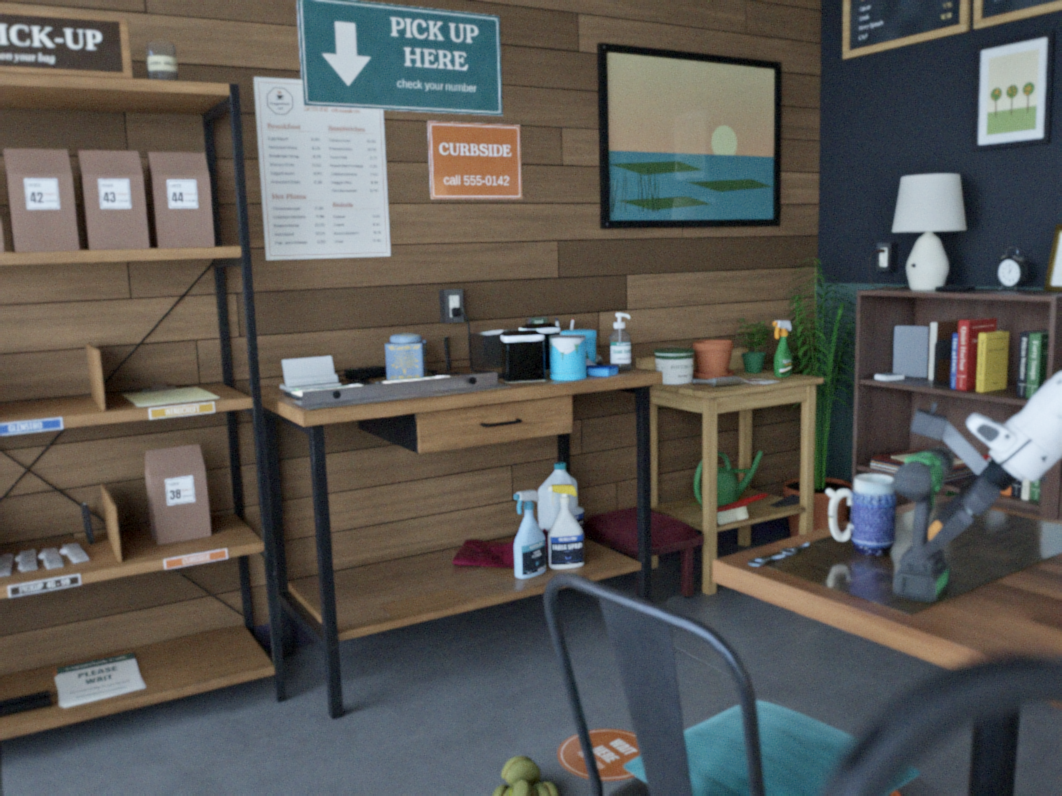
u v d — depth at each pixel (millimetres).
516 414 2844
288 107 2948
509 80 3326
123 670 2740
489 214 3353
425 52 3151
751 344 3888
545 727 2599
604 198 3559
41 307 2669
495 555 3268
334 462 3177
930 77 3611
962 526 1385
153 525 2734
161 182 2579
